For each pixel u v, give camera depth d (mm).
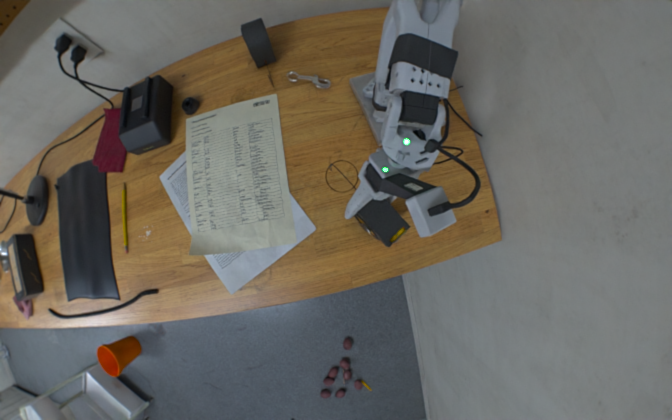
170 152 375
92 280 360
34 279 342
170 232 369
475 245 365
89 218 369
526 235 318
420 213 166
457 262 600
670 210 87
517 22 201
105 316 363
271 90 378
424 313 998
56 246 370
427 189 176
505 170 339
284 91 377
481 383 514
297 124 375
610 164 150
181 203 370
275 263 366
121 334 1244
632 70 92
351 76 378
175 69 383
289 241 365
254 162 370
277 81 378
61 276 367
